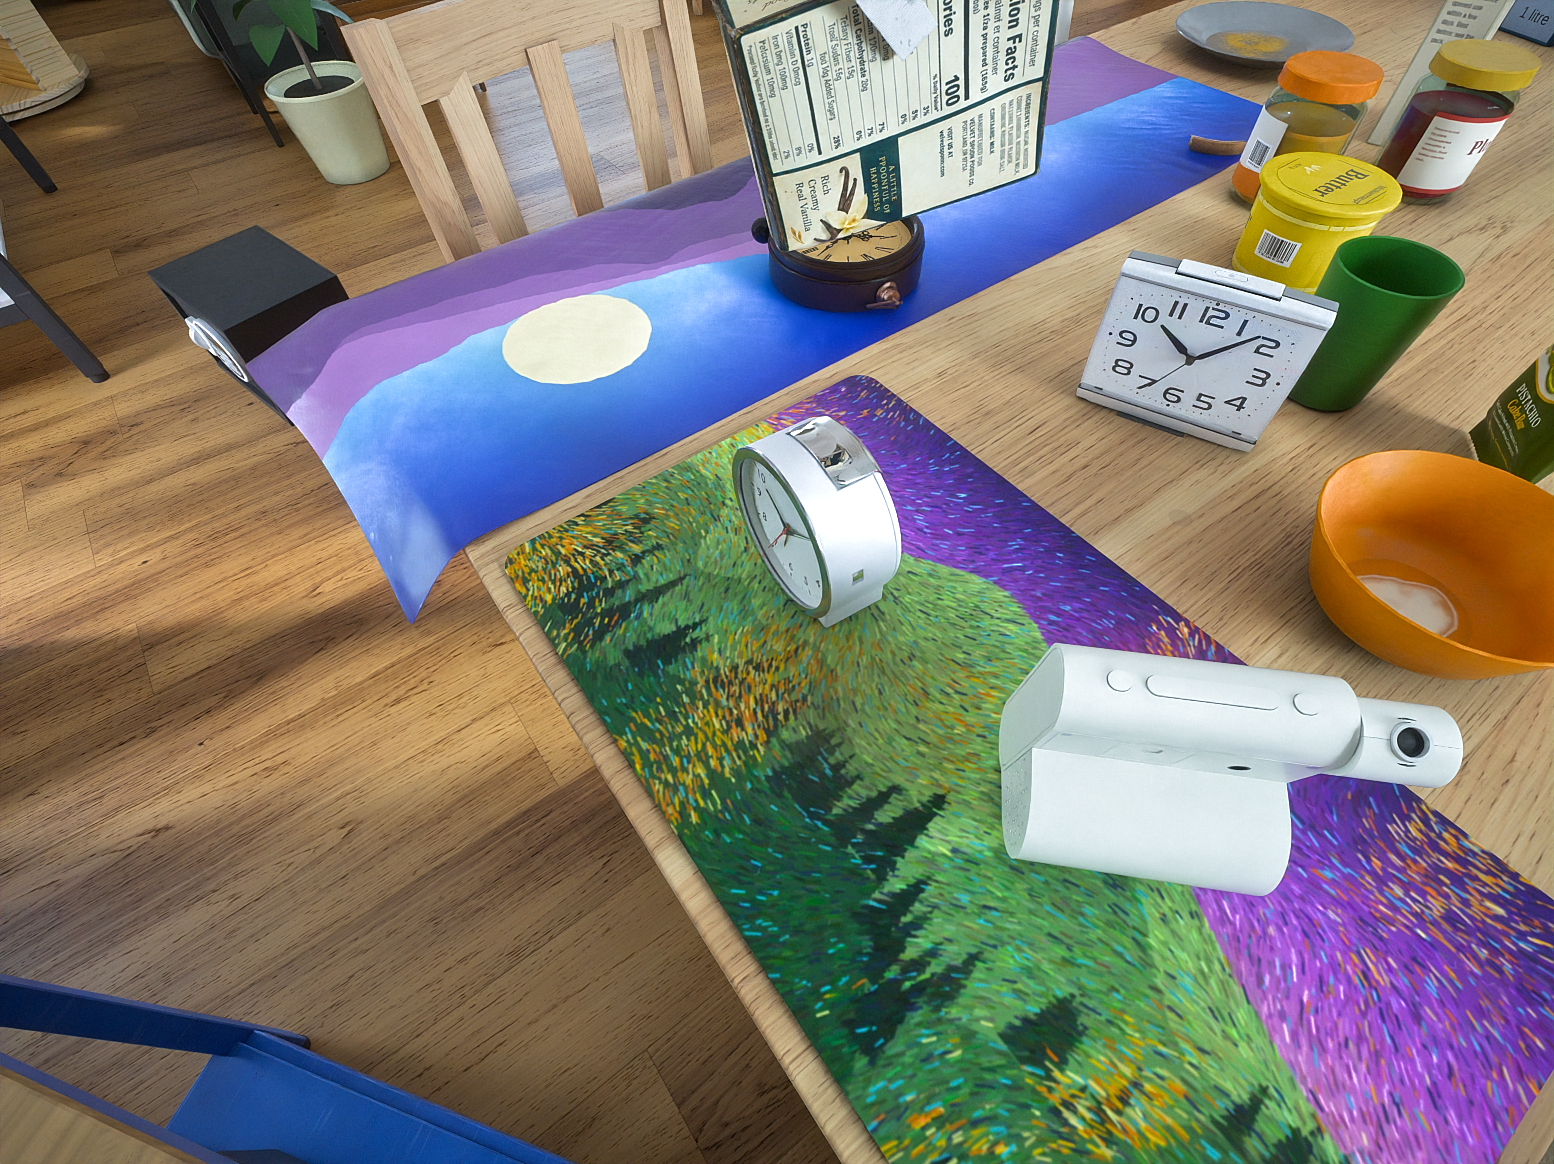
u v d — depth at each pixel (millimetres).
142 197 2346
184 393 1755
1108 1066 295
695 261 661
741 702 395
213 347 1658
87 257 2136
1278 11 946
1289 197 557
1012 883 337
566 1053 943
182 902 1064
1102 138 784
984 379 555
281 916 1050
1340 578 376
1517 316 585
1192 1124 284
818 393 545
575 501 491
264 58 2028
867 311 609
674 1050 942
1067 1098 289
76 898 1071
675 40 922
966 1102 289
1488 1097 286
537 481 501
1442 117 638
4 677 1297
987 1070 295
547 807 1135
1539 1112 286
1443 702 389
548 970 1000
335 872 1084
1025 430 521
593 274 652
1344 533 439
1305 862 340
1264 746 263
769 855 347
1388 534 440
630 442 522
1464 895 330
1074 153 766
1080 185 726
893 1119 287
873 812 358
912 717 388
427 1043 953
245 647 1322
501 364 579
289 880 1079
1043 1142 281
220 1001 988
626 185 2315
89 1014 658
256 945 1028
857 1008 309
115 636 1344
